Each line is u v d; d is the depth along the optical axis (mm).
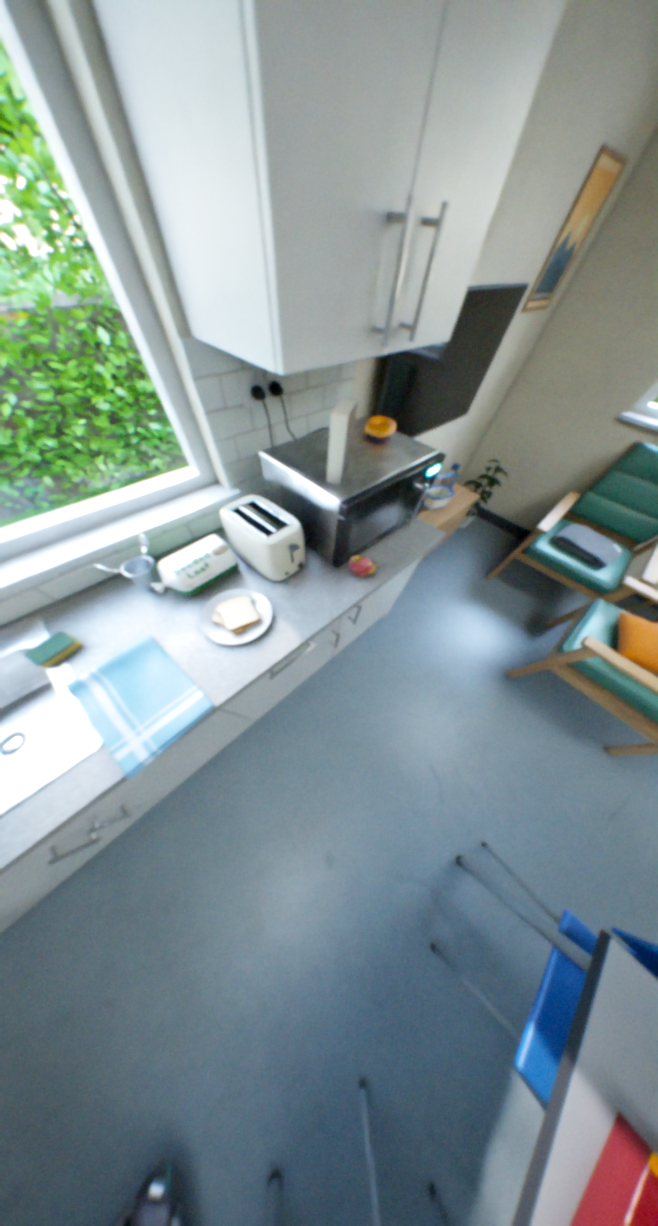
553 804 1296
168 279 498
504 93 394
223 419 732
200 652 711
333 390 903
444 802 1274
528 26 359
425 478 862
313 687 1548
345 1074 852
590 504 1785
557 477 1977
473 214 491
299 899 1064
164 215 427
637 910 1104
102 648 701
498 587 2077
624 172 1121
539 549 1705
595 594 1649
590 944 751
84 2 312
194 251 429
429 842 1187
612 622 1388
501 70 373
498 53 358
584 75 743
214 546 773
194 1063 847
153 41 294
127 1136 775
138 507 809
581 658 1222
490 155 440
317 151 311
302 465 753
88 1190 730
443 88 346
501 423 2011
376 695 1544
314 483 705
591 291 1397
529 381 1766
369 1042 888
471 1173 774
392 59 301
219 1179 748
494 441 2115
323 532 809
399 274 436
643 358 1412
